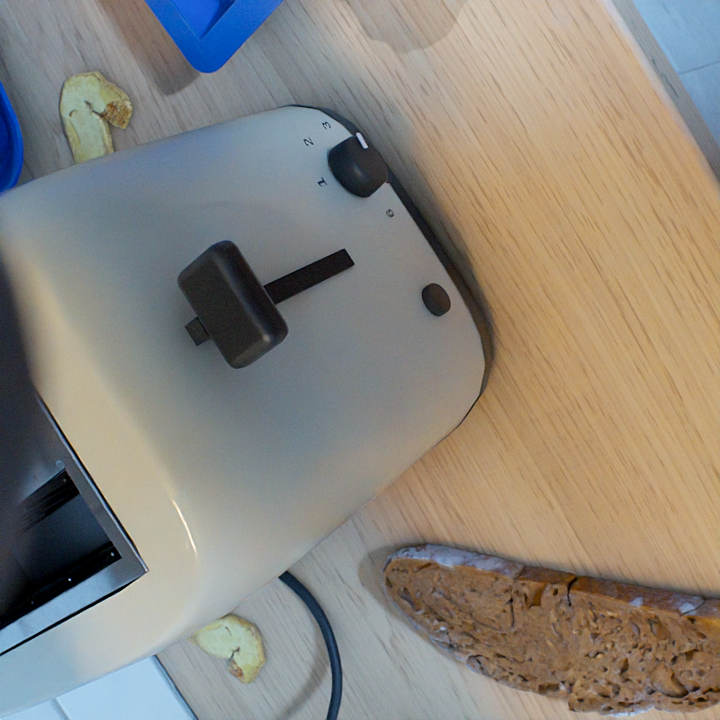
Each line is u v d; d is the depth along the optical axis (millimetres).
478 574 461
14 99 526
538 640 456
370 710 544
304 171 377
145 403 285
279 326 285
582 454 430
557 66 380
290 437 312
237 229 334
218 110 463
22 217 290
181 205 322
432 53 403
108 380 283
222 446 293
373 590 513
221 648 579
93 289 287
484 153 407
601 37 367
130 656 320
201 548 287
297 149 382
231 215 336
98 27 482
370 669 533
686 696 424
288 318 332
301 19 426
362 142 390
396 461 366
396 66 413
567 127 386
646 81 365
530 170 400
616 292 399
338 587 524
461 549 477
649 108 368
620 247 392
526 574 455
